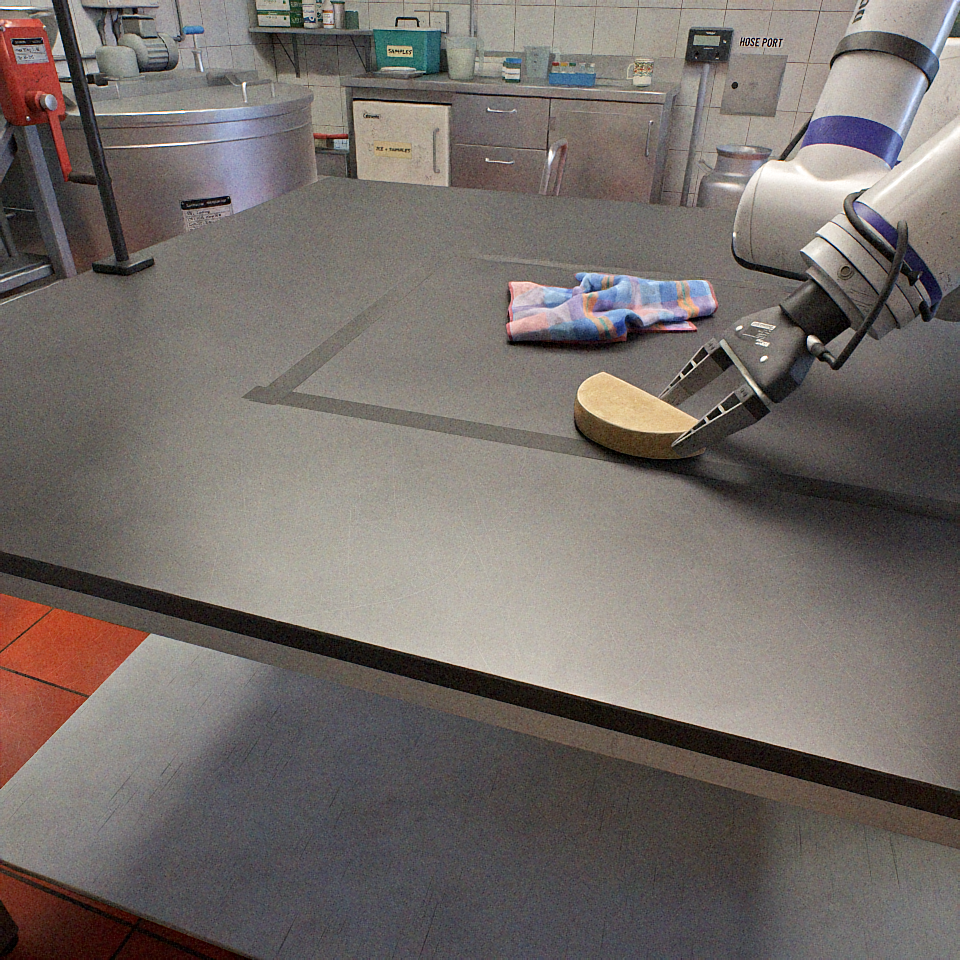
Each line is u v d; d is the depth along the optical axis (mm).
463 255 1147
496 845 994
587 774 1089
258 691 1209
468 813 1033
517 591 488
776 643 452
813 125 690
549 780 1079
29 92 1676
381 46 3635
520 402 723
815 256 558
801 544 537
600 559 518
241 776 1076
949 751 388
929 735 396
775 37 3332
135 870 957
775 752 390
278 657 495
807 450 653
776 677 429
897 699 417
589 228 1304
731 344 628
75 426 666
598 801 1052
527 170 3415
